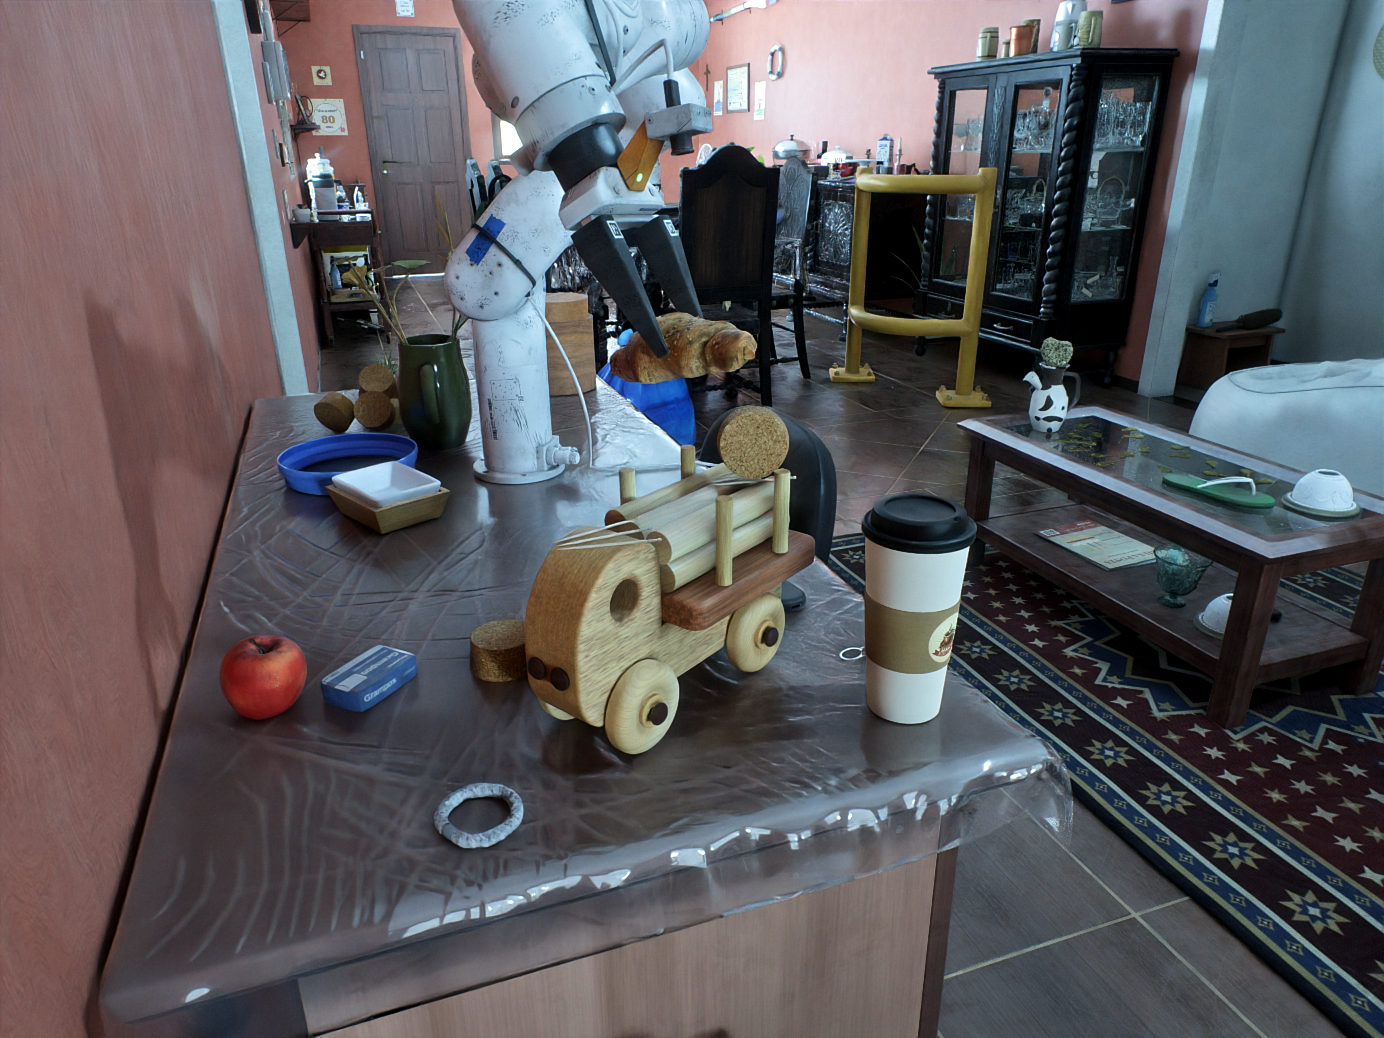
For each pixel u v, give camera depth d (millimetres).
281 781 674
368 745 712
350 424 1478
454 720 741
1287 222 4862
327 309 5879
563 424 1519
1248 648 1972
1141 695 2173
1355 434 2885
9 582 493
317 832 623
